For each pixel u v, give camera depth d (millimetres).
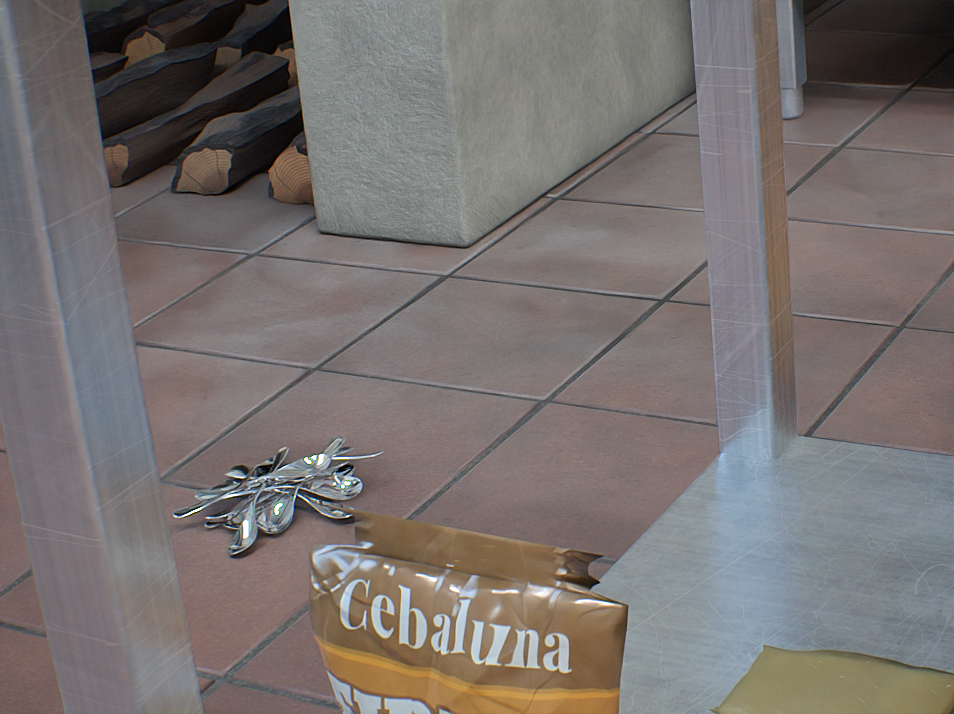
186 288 2267
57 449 736
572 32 2468
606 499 1739
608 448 1827
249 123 2586
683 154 2563
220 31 3217
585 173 2522
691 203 2395
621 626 785
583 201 2437
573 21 2468
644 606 1175
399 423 1905
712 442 1823
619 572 1213
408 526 824
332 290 2227
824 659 786
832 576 1190
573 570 792
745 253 1285
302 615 1597
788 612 1157
